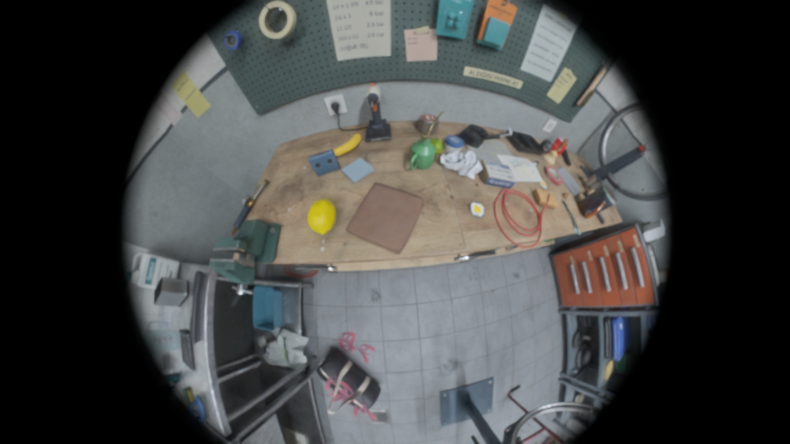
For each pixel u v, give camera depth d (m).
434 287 1.108
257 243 0.306
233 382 0.369
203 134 0.307
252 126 0.419
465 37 0.214
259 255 0.311
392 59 0.307
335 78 0.344
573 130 0.434
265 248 0.332
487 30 0.160
